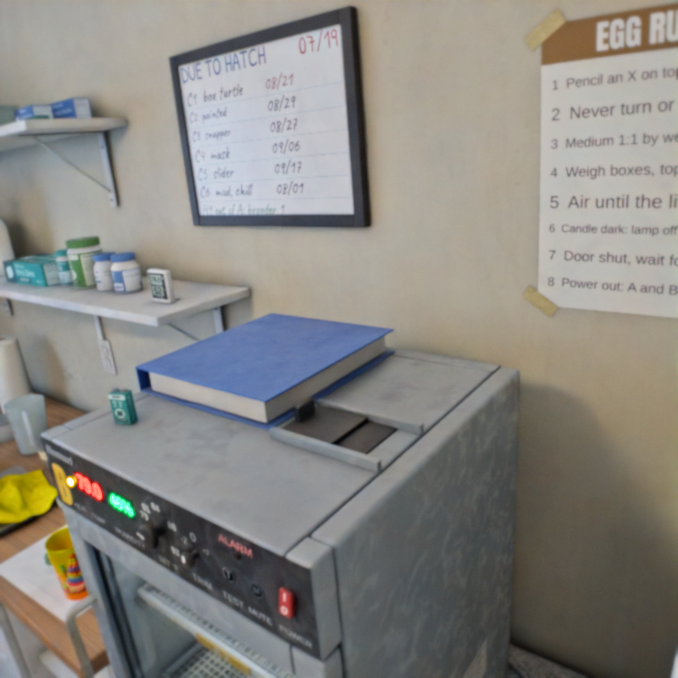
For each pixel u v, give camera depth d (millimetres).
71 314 1825
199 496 543
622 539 902
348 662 505
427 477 584
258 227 1187
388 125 933
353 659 510
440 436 619
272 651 515
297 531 480
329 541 466
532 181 820
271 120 1060
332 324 923
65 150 1554
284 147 1061
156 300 1178
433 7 826
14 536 1282
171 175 1307
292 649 494
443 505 628
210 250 1303
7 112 1695
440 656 689
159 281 1150
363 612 513
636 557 896
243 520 501
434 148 896
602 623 972
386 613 551
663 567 873
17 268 1524
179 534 552
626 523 890
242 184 1157
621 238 768
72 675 1349
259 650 529
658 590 889
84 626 1006
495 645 879
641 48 683
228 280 1297
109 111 1378
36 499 1407
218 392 714
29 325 2061
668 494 835
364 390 756
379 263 1029
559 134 775
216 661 899
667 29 660
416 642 622
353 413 677
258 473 576
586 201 781
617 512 894
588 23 710
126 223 1477
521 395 936
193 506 527
